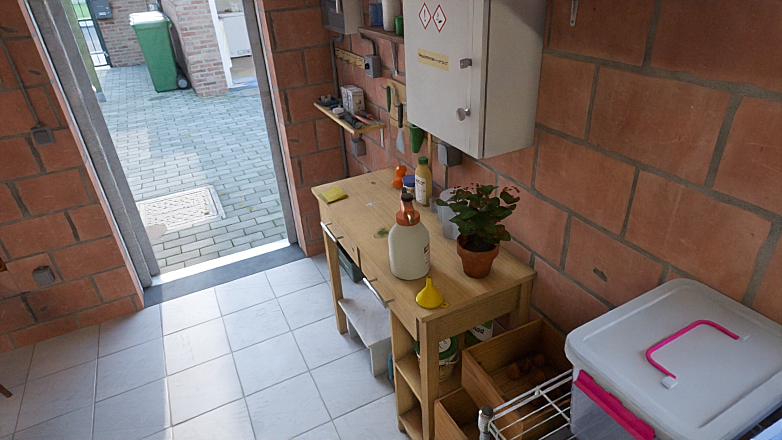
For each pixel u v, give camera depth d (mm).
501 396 1230
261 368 2299
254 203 3848
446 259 1549
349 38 2320
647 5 924
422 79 1408
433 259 1553
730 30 805
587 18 1055
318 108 2542
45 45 2215
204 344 2465
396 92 1977
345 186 2075
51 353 2471
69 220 2368
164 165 4693
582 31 1076
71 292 2522
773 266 844
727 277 926
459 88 1246
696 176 926
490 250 1377
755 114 806
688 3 855
